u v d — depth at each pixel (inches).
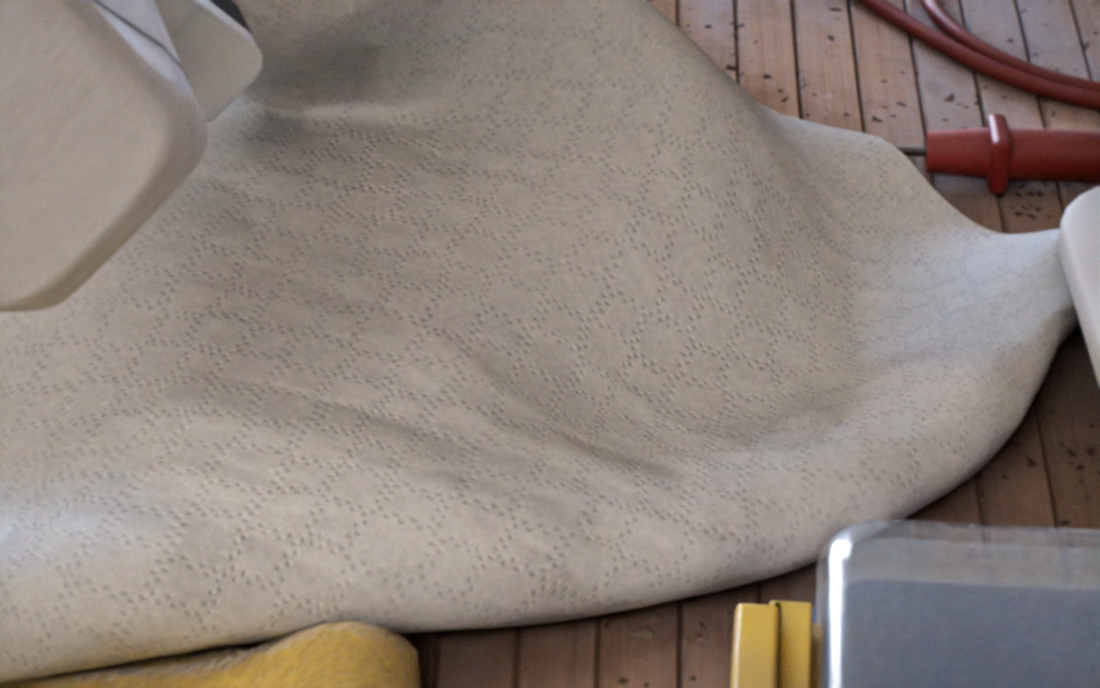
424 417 16.14
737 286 18.12
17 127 12.37
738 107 18.74
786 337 18.15
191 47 16.37
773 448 16.51
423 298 17.14
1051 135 19.80
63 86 12.32
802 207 18.96
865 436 16.52
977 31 22.01
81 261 12.94
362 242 17.62
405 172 18.35
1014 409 17.04
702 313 17.88
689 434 16.85
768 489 16.03
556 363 17.06
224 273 17.32
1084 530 14.21
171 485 15.42
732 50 21.72
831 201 19.40
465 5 18.45
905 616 13.72
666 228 17.98
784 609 13.75
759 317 18.14
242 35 16.45
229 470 15.53
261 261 17.43
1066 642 13.43
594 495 15.73
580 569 15.48
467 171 18.34
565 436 16.37
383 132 18.76
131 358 16.78
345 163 18.44
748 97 19.13
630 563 15.57
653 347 17.56
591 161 18.29
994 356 17.26
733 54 21.67
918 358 17.50
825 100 21.07
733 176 18.37
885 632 14.75
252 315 16.95
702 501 15.88
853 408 17.00
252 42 16.52
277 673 14.90
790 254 18.60
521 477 15.74
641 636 15.95
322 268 17.38
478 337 16.96
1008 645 14.73
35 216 12.68
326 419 16.03
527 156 18.40
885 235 19.36
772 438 16.72
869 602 14.63
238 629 15.03
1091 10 22.33
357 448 15.76
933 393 16.93
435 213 17.89
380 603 15.21
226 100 16.70
